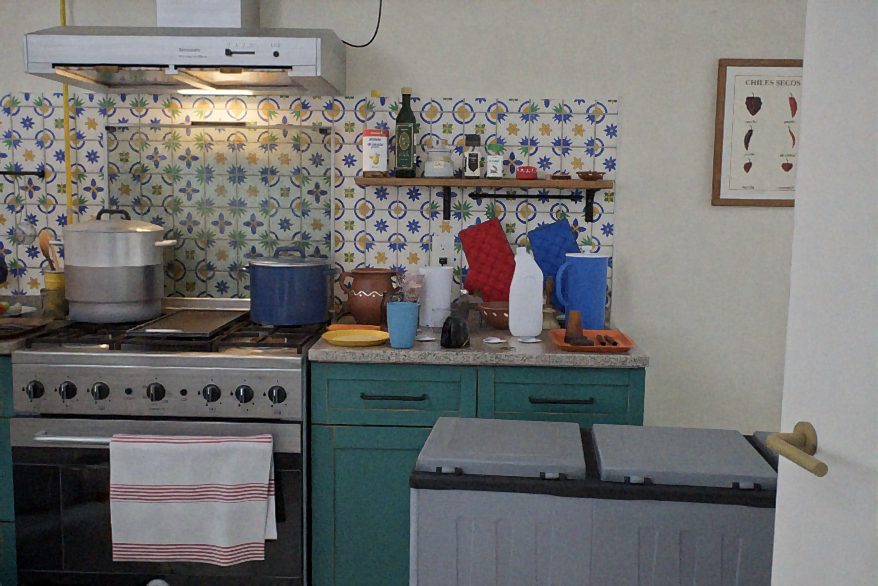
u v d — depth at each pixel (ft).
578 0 8.874
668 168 9.045
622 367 7.394
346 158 9.112
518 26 8.921
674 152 9.025
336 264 9.244
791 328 3.612
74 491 8.077
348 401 7.447
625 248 9.154
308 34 7.645
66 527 7.461
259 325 9.027
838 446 3.278
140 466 7.058
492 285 8.965
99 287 8.099
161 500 7.080
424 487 5.187
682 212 9.094
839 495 3.272
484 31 8.936
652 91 8.959
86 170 9.201
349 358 7.282
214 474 7.084
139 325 8.243
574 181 8.602
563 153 9.044
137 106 9.109
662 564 5.077
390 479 7.517
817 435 3.419
